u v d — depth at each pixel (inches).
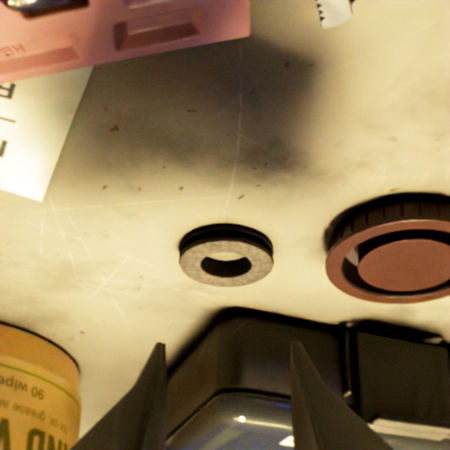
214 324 16.85
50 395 16.92
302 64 10.88
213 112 11.68
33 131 11.97
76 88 11.26
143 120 11.84
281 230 14.05
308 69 10.95
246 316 16.18
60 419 17.00
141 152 12.42
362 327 16.87
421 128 11.86
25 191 13.04
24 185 12.93
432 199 13.22
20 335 17.03
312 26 10.33
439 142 12.11
